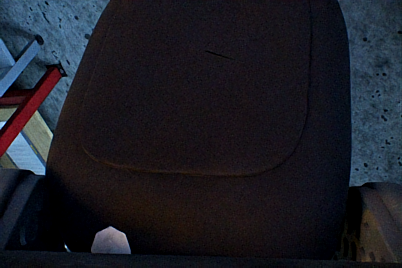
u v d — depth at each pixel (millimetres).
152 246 87
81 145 93
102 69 103
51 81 2187
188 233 84
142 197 86
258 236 82
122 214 87
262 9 107
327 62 97
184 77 99
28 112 2093
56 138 98
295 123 88
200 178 85
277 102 91
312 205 82
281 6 106
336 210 85
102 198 88
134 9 113
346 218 96
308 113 90
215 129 90
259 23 104
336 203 85
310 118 89
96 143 92
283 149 85
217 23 106
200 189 84
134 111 95
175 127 92
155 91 98
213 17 108
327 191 84
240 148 87
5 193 84
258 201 82
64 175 92
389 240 79
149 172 88
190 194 84
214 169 85
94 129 94
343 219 91
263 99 92
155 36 107
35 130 2274
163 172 87
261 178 83
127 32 109
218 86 96
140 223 86
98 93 100
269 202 82
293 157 85
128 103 97
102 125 95
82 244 92
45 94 2162
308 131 88
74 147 93
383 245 80
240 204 82
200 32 105
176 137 90
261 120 90
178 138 90
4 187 85
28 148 2414
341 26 106
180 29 107
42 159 2410
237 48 101
